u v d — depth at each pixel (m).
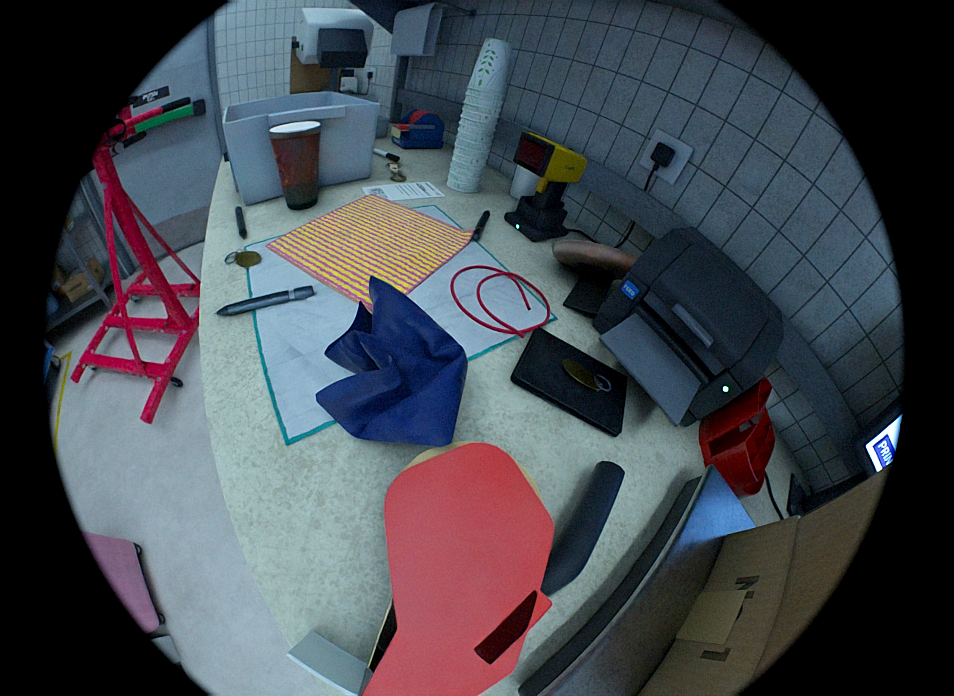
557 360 0.317
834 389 0.239
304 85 0.783
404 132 0.708
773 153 0.235
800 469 0.324
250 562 0.143
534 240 0.497
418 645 0.108
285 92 1.148
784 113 0.184
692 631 0.116
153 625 0.317
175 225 1.285
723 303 0.248
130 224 0.523
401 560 0.138
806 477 0.315
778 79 0.158
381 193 0.500
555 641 0.155
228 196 0.416
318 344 0.271
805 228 0.243
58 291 0.641
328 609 0.142
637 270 0.296
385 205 0.469
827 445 0.278
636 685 0.100
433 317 0.329
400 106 0.914
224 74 0.803
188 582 0.526
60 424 0.512
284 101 0.483
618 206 0.475
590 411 0.283
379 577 0.167
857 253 0.178
